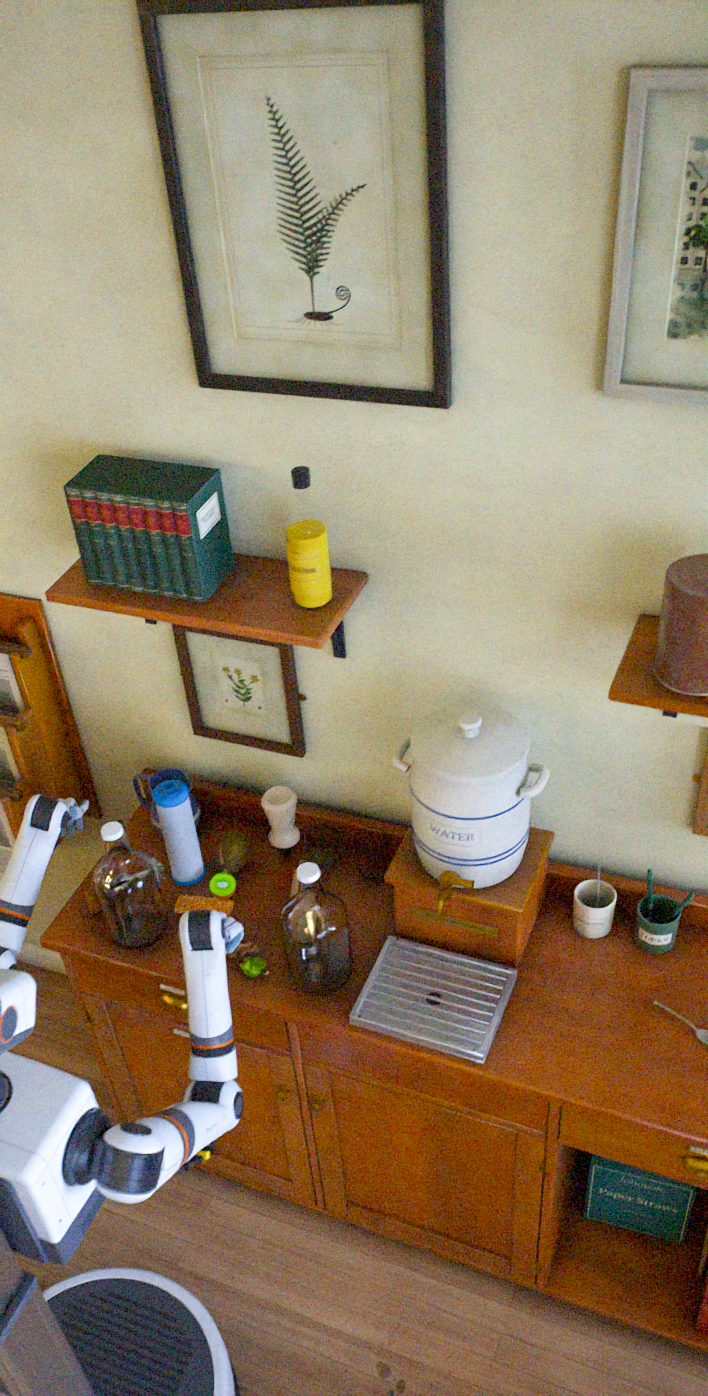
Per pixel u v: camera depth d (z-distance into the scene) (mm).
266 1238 2893
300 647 2356
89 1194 1880
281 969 2371
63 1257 1849
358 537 2129
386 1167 2580
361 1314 2733
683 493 1826
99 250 1974
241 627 2084
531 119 1581
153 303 1996
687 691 1816
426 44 1556
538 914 2406
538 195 1638
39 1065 1841
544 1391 2568
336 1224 2901
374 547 2128
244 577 2198
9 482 2395
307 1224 2909
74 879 3246
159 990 2479
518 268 1712
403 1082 2325
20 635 2592
